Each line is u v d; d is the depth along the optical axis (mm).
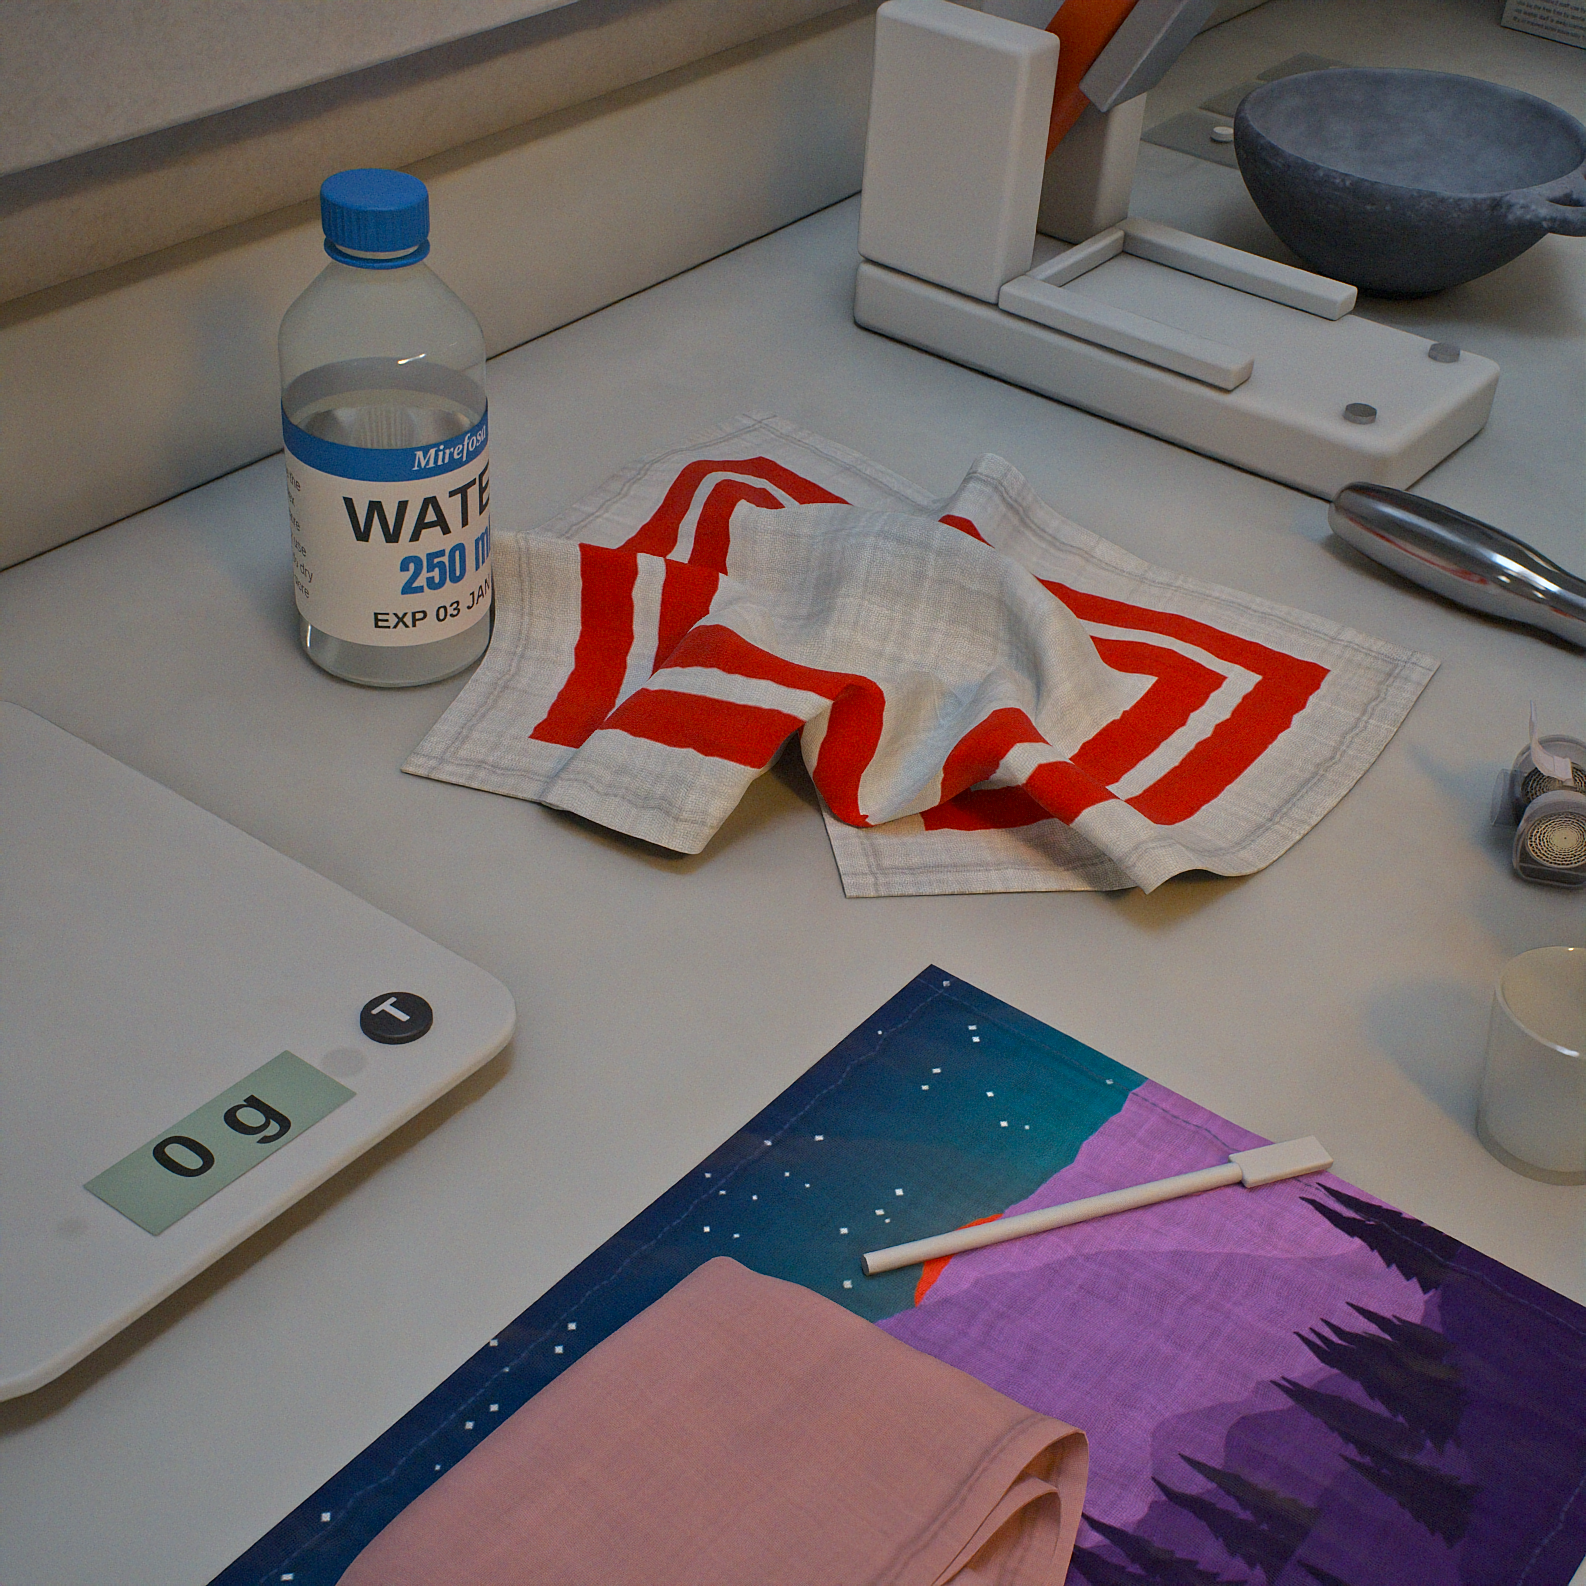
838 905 678
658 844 696
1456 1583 506
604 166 955
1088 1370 544
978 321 952
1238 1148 606
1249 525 877
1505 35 1348
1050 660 748
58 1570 488
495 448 887
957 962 661
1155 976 662
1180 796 731
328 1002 603
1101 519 874
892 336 984
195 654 761
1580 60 1319
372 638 738
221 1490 505
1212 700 775
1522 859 718
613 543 833
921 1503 486
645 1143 595
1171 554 856
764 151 1038
